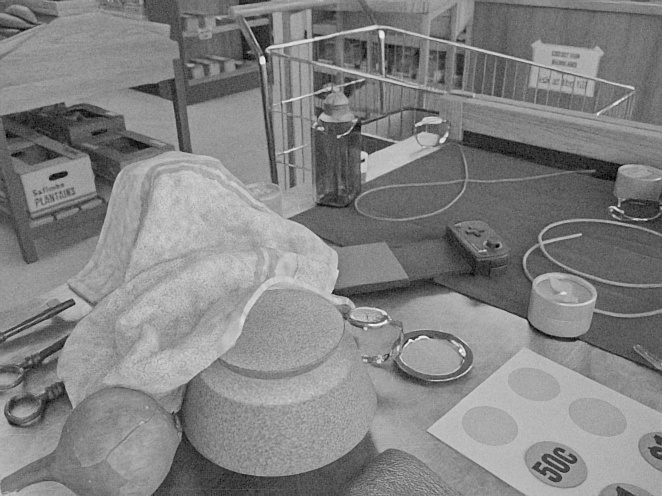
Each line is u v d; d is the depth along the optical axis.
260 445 0.378
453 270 0.627
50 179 2.669
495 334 0.552
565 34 2.706
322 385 0.385
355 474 0.405
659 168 0.840
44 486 0.409
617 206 0.777
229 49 5.100
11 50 2.185
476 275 0.628
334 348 0.391
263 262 0.521
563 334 0.542
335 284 0.602
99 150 2.805
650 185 0.778
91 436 0.361
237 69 4.793
